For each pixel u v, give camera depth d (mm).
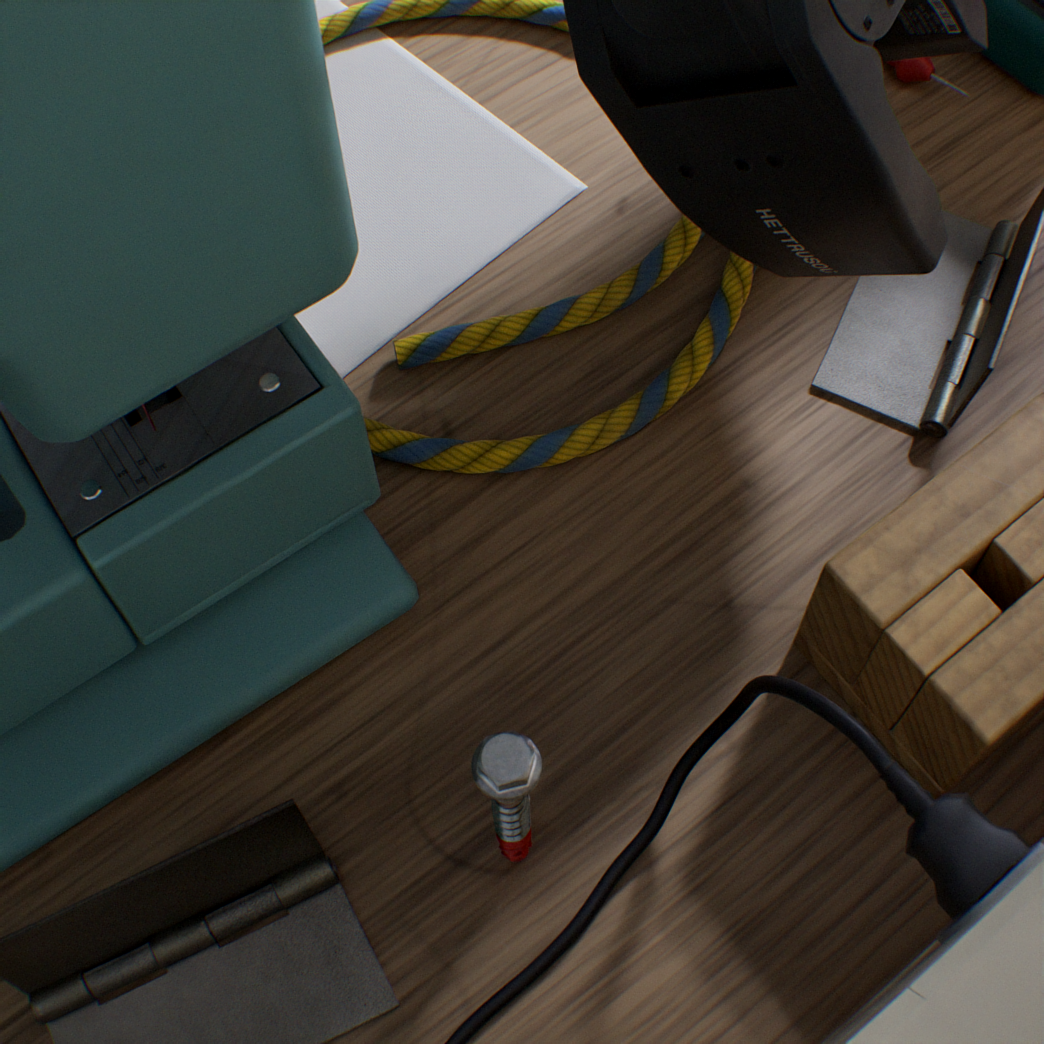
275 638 428
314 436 379
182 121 245
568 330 501
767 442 480
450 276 511
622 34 383
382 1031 391
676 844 417
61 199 240
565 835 418
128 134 239
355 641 434
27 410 282
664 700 438
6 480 372
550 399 488
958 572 392
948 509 401
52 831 403
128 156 243
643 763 428
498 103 552
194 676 422
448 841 417
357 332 500
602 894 404
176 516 367
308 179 279
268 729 433
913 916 406
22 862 413
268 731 433
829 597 401
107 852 415
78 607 369
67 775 407
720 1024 392
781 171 392
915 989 273
